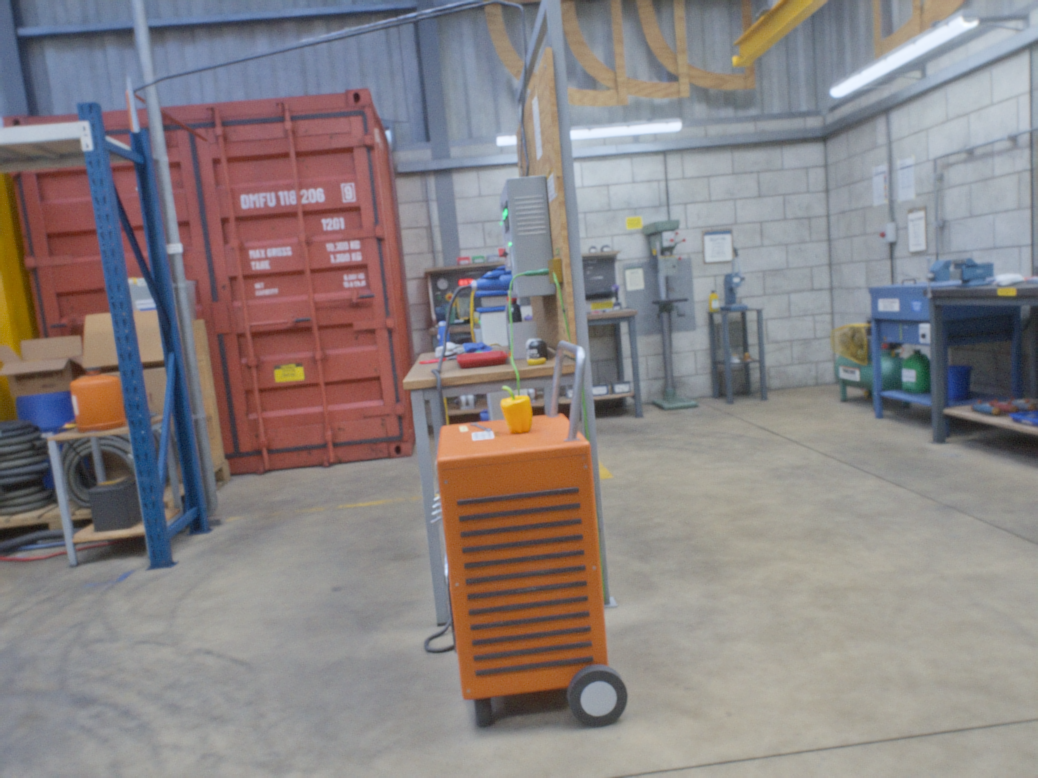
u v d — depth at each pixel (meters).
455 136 6.921
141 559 3.805
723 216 6.998
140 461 3.568
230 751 2.027
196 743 2.082
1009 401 4.271
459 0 6.641
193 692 2.373
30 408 4.838
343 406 5.668
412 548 3.570
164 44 6.653
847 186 6.680
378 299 5.575
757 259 7.069
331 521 4.164
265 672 2.461
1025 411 4.291
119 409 3.809
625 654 2.351
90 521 4.594
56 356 5.133
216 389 5.564
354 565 3.410
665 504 3.883
